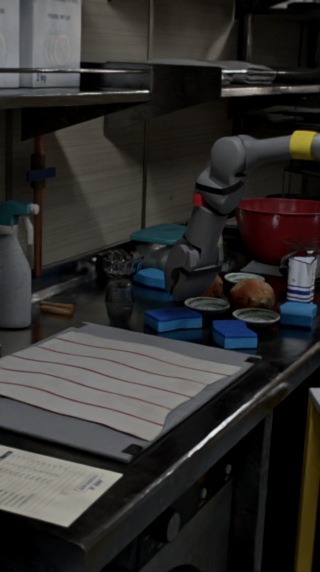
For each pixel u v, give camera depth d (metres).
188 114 2.563
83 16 2.005
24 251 1.937
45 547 1.012
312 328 1.825
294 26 3.239
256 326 1.790
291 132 2.780
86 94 1.500
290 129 2.781
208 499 1.507
